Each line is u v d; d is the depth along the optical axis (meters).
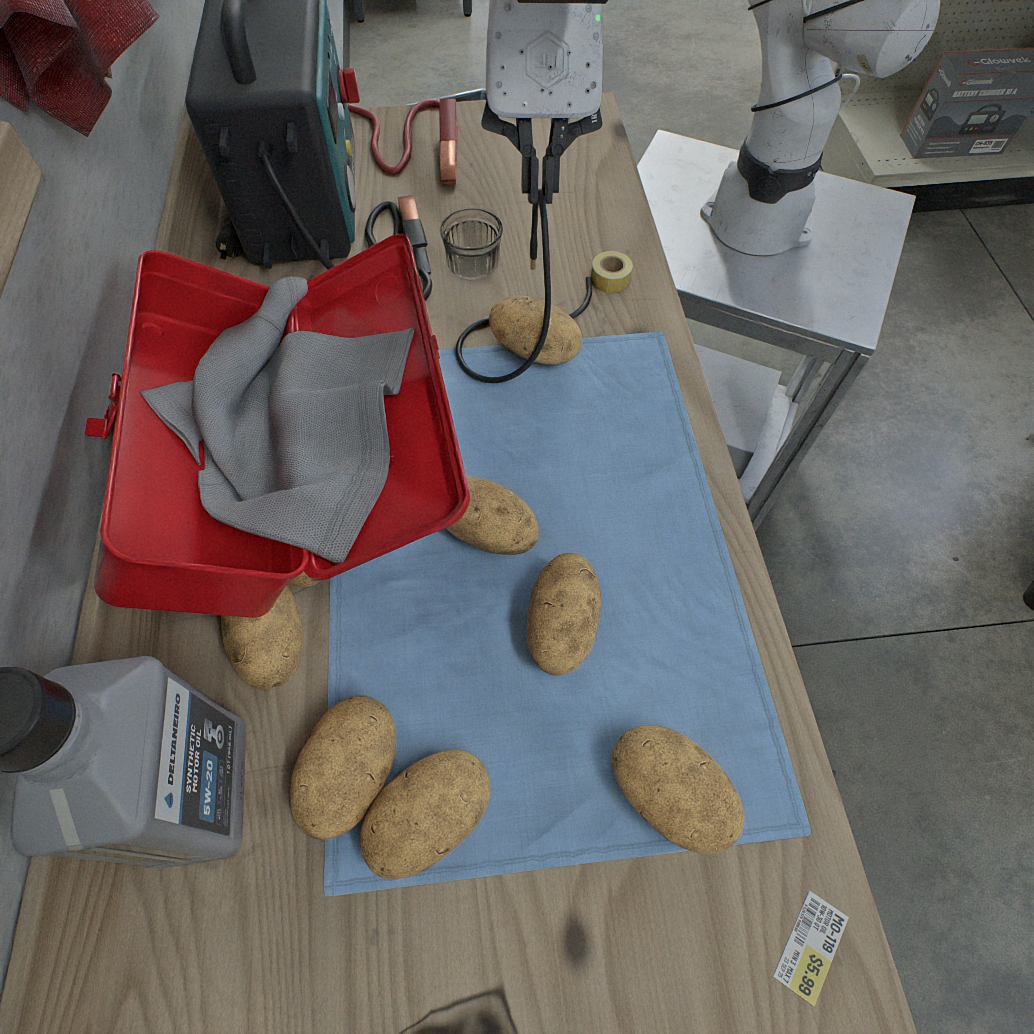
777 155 1.001
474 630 0.606
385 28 2.726
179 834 0.425
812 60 0.941
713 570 0.634
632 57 2.625
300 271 0.828
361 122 0.974
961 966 1.211
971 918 1.246
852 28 0.825
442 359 0.759
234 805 0.515
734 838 0.484
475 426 0.714
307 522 0.511
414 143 0.951
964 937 1.232
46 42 0.459
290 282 0.651
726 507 0.668
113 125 0.643
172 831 0.416
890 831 1.315
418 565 0.637
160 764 0.408
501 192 0.900
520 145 0.634
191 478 0.571
